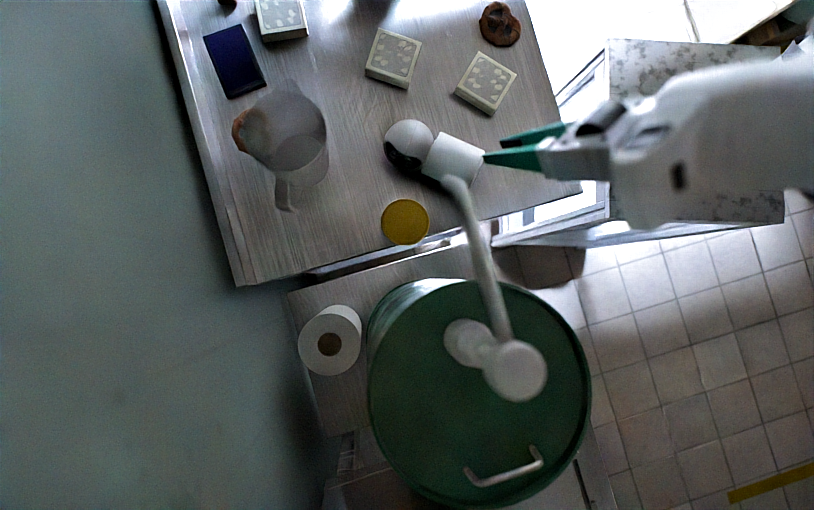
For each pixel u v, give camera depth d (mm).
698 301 1601
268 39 640
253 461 500
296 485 643
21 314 231
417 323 498
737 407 1591
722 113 246
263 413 586
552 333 508
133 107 449
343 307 858
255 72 634
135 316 341
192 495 349
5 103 264
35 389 226
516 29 666
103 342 292
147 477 298
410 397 493
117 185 371
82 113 348
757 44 1624
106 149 370
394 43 637
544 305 500
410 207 636
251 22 652
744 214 817
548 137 418
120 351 308
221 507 392
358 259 1304
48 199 278
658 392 1574
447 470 492
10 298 227
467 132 666
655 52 821
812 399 1612
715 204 814
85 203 317
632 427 1561
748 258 1623
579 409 506
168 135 527
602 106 343
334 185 648
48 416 230
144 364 334
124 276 341
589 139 334
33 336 235
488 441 497
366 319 919
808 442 1603
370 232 648
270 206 640
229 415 469
